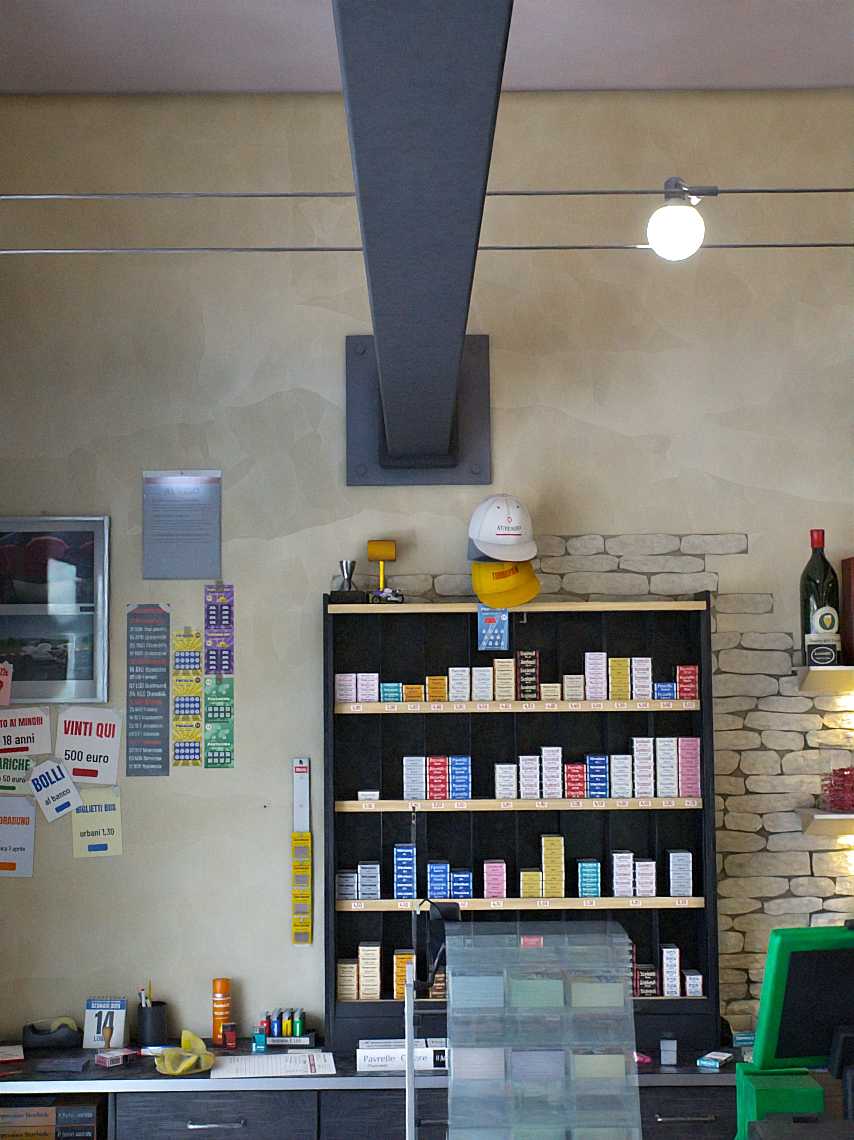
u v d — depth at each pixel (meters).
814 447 4.247
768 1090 2.497
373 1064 3.769
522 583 4.030
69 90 4.279
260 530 4.224
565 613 4.191
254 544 4.222
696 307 4.273
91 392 4.249
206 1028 4.131
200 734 4.184
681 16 3.834
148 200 4.286
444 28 1.413
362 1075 3.725
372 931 4.130
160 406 4.247
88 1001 4.061
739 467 4.243
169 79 4.205
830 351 4.266
